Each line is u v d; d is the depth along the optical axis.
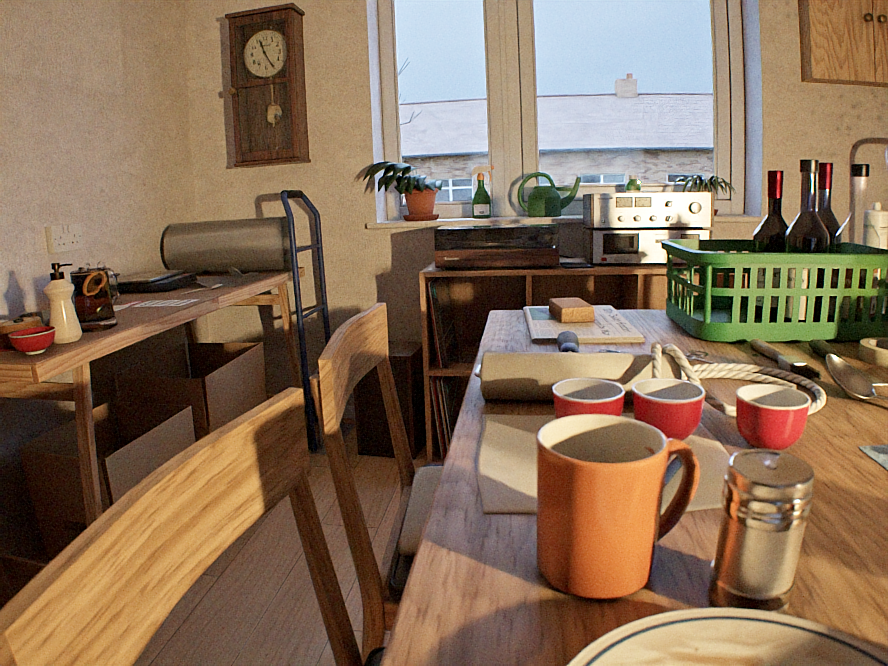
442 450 2.282
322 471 2.240
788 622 0.282
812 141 2.149
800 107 2.129
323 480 2.165
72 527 1.604
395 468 2.245
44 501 1.446
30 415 1.671
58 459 1.397
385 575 0.914
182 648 1.288
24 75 1.590
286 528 1.837
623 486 0.327
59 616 0.301
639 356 0.679
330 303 2.651
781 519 0.295
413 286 2.569
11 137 1.566
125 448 1.442
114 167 2.069
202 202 2.650
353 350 0.986
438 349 2.178
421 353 2.373
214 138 2.574
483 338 1.042
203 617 1.405
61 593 0.306
